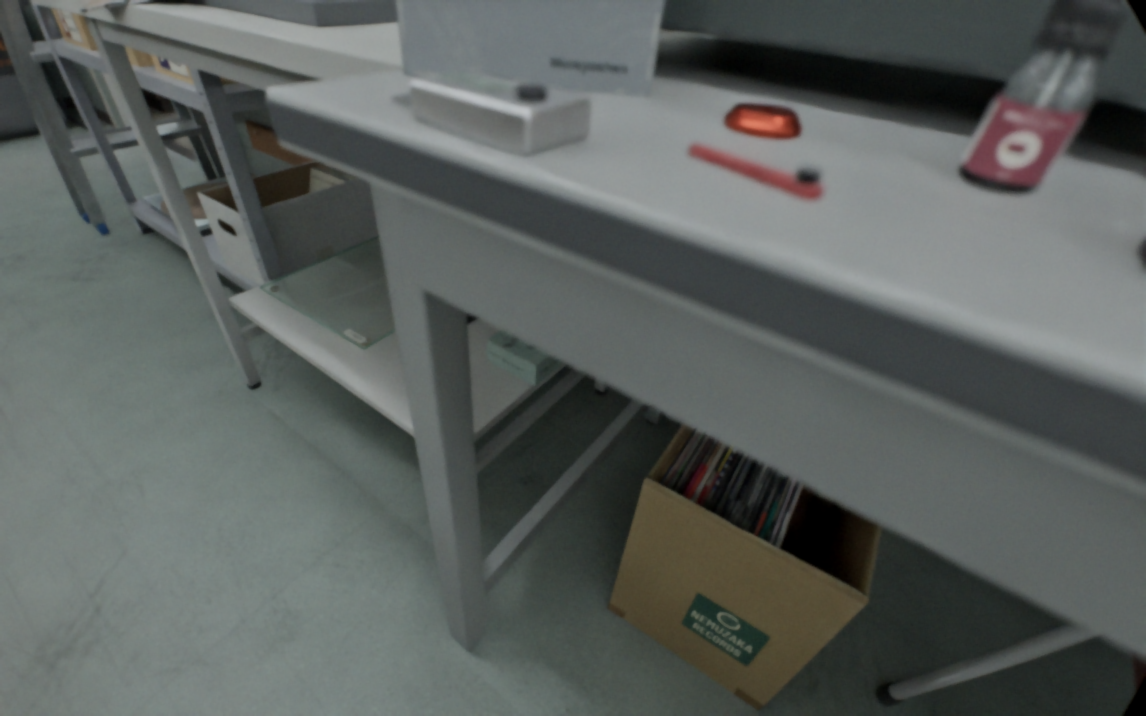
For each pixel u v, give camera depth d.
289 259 1.277
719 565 0.579
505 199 0.194
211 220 1.252
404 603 0.781
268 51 0.408
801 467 0.196
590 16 0.269
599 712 0.681
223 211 1.181
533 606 0.788
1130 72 0.210
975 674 0.575
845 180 0.195
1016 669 0.747
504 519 0.907
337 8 0.445
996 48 0.234
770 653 0.608
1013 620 0.807
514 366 0.865
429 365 0.376
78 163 1.529
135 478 0.927
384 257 0.341
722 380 0.199
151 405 1.071
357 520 0.888
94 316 1.301
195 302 1.375
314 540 0.854
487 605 0.786
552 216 0.184
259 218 1.098
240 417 1.060
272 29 0.419
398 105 0.245
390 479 0.960
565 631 0.761
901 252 0.147
